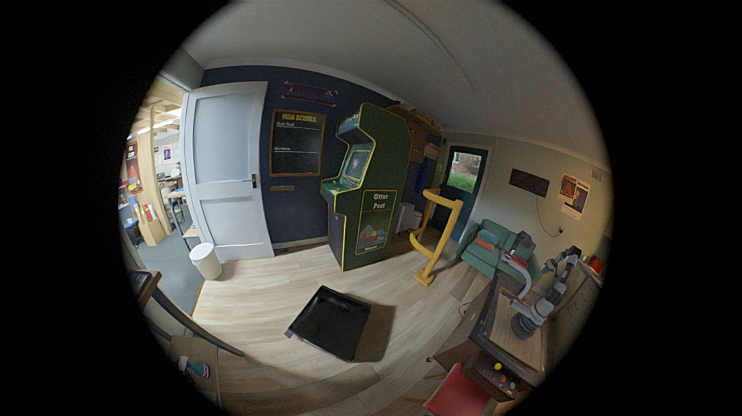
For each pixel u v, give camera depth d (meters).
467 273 1.485
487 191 1.755
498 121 1.080
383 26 0.367
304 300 0.966
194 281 0.538
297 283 1.123
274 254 1.379
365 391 0.331
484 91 0.712
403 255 1.847
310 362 0.473
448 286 1.286
